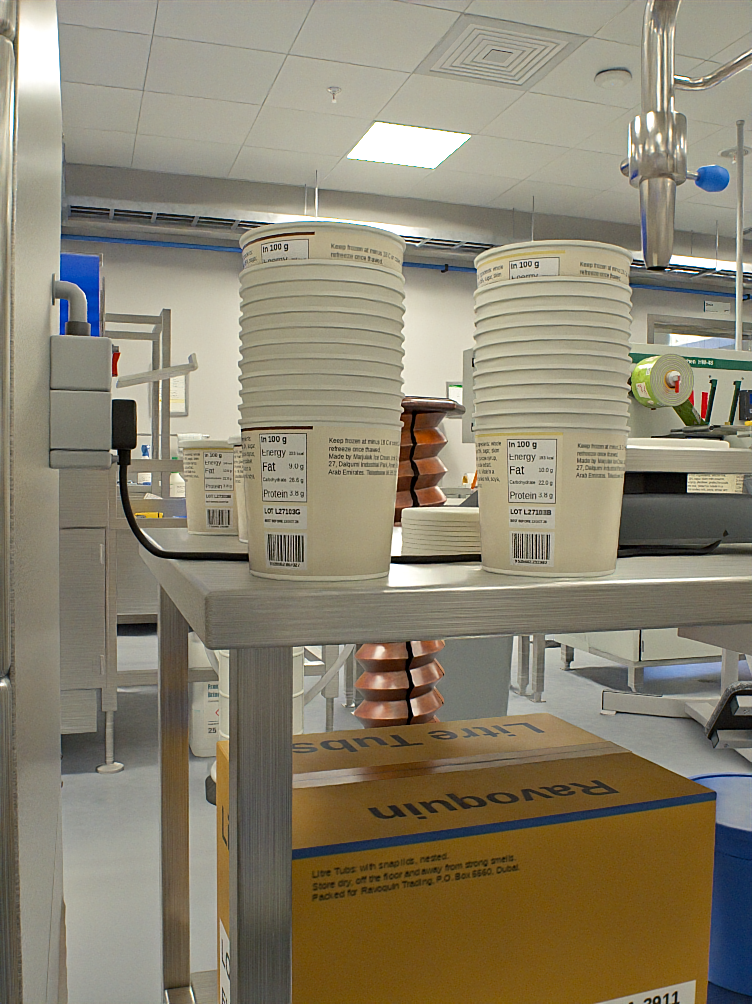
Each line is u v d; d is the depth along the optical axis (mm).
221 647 594
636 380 4116
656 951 949
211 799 2633
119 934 1853
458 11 3627
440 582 655
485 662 2976
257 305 657
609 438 694
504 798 946
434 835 854
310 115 4728
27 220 428
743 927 1250
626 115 4653
